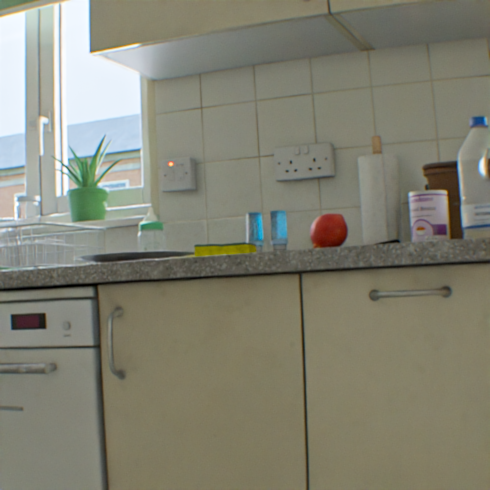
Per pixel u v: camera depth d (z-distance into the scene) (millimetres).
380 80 2152
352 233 2183
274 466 1653
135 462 1777
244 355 1681
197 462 1720
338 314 1605
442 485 1518
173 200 2389
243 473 1679
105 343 1808
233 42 2084
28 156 2806
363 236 2026
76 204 2550
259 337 1669
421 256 1502
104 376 1808
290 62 2252
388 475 1561
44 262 2359
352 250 1555
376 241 1987
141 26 2067
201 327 1719
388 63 2143
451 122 2077
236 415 1687
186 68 2307
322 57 2216
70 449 1826
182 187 2337
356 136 2179
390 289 1565
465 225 1568
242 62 2266
